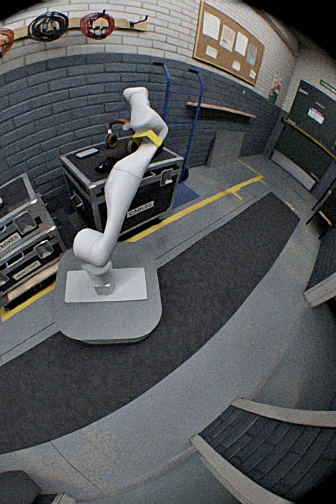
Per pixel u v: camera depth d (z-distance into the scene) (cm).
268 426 37.3
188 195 155.2
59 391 73.9
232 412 65.9
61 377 78.2
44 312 96.1
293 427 26.3
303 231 153.6
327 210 125.7
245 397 75.6
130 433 65.7
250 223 145.2
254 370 84.4
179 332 95.9
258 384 79.2
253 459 25.2
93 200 75.7
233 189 171.4
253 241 134.3
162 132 42.9
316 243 147.3
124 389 78.6
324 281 88.0
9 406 62.1
